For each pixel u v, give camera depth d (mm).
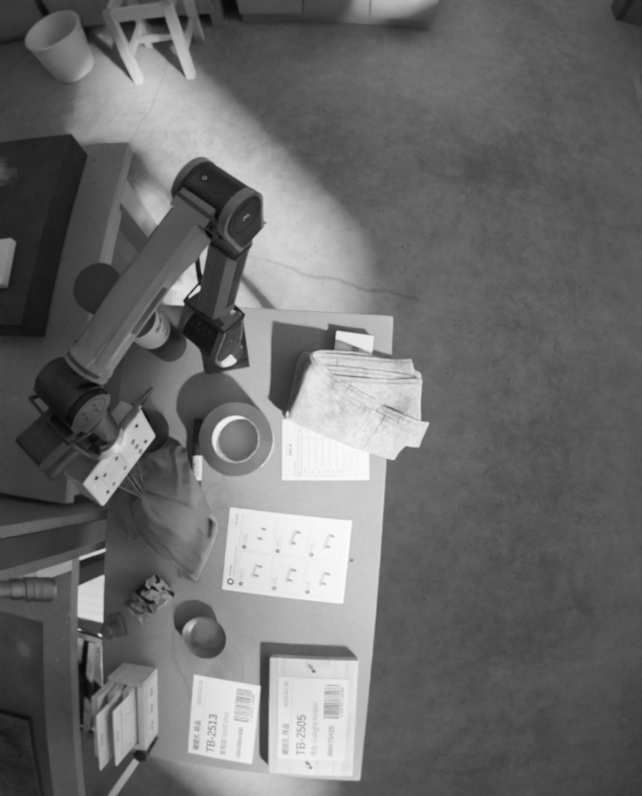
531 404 1645
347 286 1719
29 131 1866
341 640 797
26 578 439
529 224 1759
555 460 1612
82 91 1897
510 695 1476
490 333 1688
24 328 776
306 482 843
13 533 588
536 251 1740
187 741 763
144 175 1807
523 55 1911
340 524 831
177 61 1912
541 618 1522
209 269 633
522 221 1761
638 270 1729
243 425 860
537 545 1565
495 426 1634
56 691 758
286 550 824
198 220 481
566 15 1972
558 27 1953
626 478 1597
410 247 1743
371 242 1746
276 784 1427
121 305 493
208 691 780
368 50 1909
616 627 1507
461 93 1866
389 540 1575
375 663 1506
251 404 866
